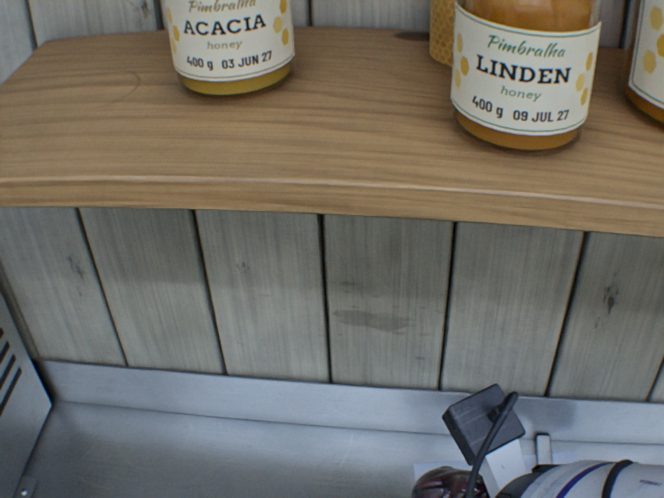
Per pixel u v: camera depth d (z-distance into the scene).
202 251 0.660
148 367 0.781
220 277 0.677
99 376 0.793
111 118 0.404
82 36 0.506
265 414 0.804
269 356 0.747
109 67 0.458
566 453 0.770
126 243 0.658
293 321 0.707
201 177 0.356
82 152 0.378
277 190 0.355
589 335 0.675
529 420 0.762
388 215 0.359
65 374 0.798
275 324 0.713
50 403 0.821
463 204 0.349
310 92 0.415
